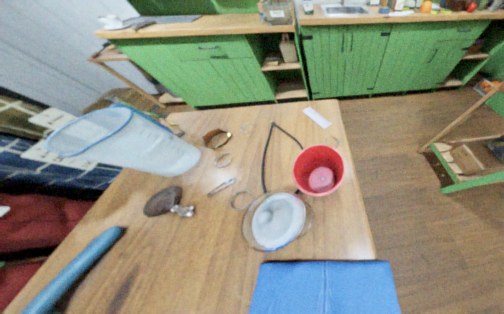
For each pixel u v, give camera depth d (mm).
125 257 231
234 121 425
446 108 1761
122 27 973
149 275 218
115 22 956
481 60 1672
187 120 426
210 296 205
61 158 287
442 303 758
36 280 214
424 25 1186
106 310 196
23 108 249
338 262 222
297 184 213
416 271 836
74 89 1561
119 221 262
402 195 1105
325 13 1102
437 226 978
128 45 1044
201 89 1431
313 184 300
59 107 1458
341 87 1615
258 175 320
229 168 330
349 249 240
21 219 247
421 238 935
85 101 1624
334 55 1288
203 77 1330
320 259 231
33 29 1199
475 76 2257
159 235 249
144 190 297
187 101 1526
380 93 1872
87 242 243
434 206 1057
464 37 1326
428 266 850
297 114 447
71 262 207
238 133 396
